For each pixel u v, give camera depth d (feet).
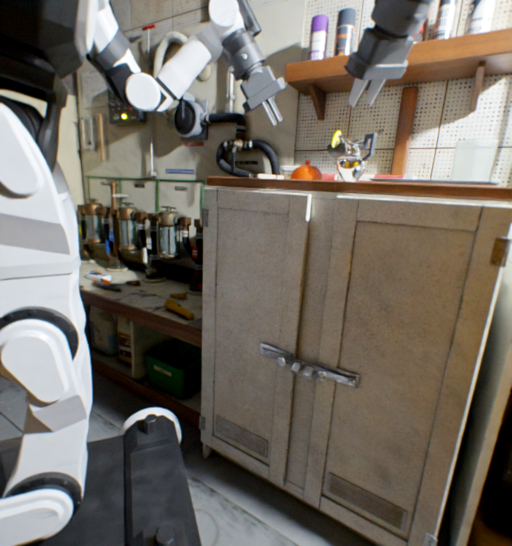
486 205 1.855
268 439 3.085
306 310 2.657
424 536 2.419
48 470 2.116
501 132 3.231
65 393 1.893
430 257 2.071
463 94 3.334
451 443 2.195
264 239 2.699
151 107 2.521
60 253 1.827
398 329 2.259
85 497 2.580
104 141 6.382
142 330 4.718
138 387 4.680
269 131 4.495
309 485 2.903
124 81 2.418
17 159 1.559
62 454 2.124
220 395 3.320
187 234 5.247
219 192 2.830
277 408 2.933
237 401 3.208
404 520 2.491
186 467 3.566
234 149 4.541
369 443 2.537
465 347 2.043
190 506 2.498
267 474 3.151
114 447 3.079
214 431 3.471
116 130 6.139
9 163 1.551
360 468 2.620
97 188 6.778
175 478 2.706
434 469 2.288
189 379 4.536
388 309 2.270
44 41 1.500
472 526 2.750
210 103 4.920
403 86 3.600
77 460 2.173
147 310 4.437
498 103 3.202
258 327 2.901
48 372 1.818
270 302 2.784
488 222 1.863
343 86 3.747
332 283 2.433
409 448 2.375
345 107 3.961
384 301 2.275
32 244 1.754
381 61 1.876
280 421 2.943
